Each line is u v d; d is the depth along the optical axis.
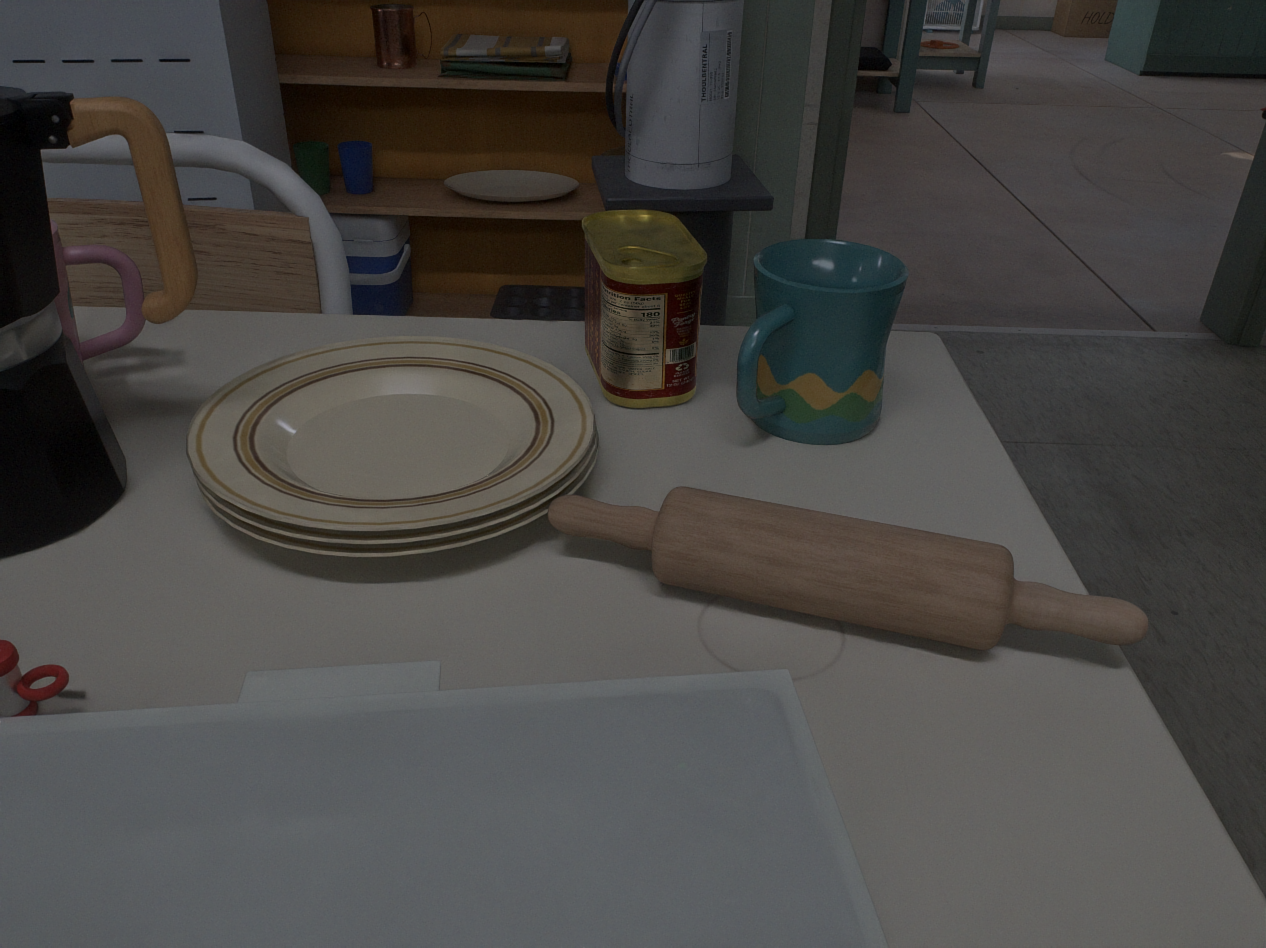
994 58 6.207
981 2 6.983
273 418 0.496
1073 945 0.293
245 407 0.496
